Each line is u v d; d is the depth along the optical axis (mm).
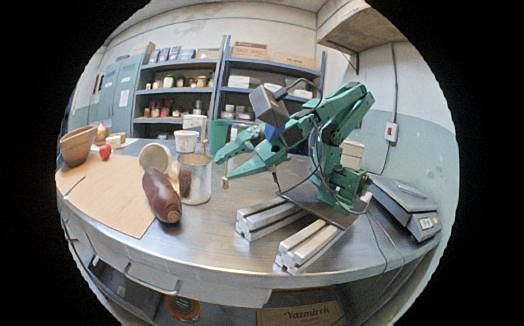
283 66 1598
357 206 346
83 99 1591
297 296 815
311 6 1457
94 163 447
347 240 307
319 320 600
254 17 1700
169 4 1238
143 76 1683
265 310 675
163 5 1186
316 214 305
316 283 235
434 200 377
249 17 1680
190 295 293
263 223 289
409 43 298
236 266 230
